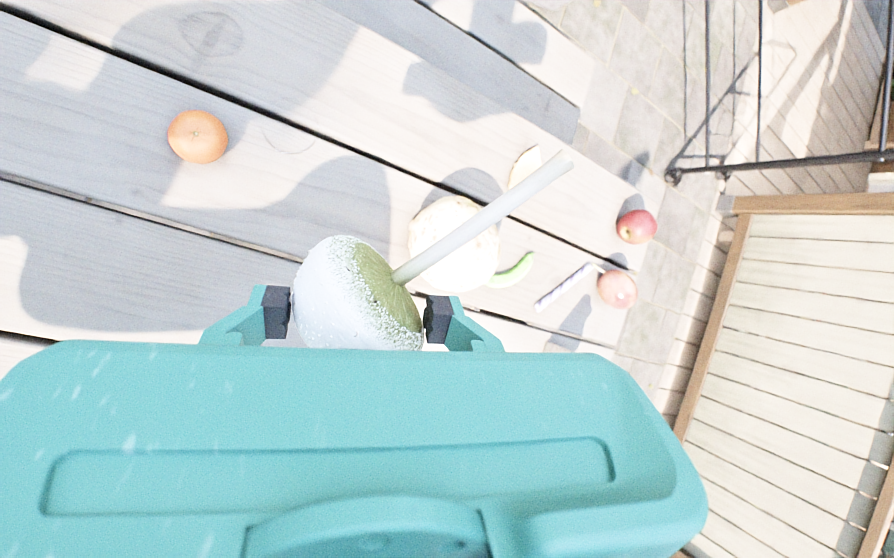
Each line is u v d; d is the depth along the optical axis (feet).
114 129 1.147
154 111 1.188
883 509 4.062
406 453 0.335
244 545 0.244
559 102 3.104
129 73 1.141
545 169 0.530
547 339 2.083
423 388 0.390
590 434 0.380
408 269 0.571
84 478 0.261
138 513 0.251
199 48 1.216
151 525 0.240
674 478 0.325
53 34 1.042
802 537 4.676
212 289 1.344
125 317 1.234
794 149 7.985
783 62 7.339
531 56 2.925
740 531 5.277
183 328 1.319
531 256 1.916
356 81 1.458
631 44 5.338
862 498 4.307
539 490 0.327
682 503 0.301
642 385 6.561
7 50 1.000
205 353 0.370
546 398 0.410
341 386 0.372
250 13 1.264
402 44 2.476
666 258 6.346
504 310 1.925
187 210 1.273
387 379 0.391
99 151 1.138
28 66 1.028
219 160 1.295
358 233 1.550
